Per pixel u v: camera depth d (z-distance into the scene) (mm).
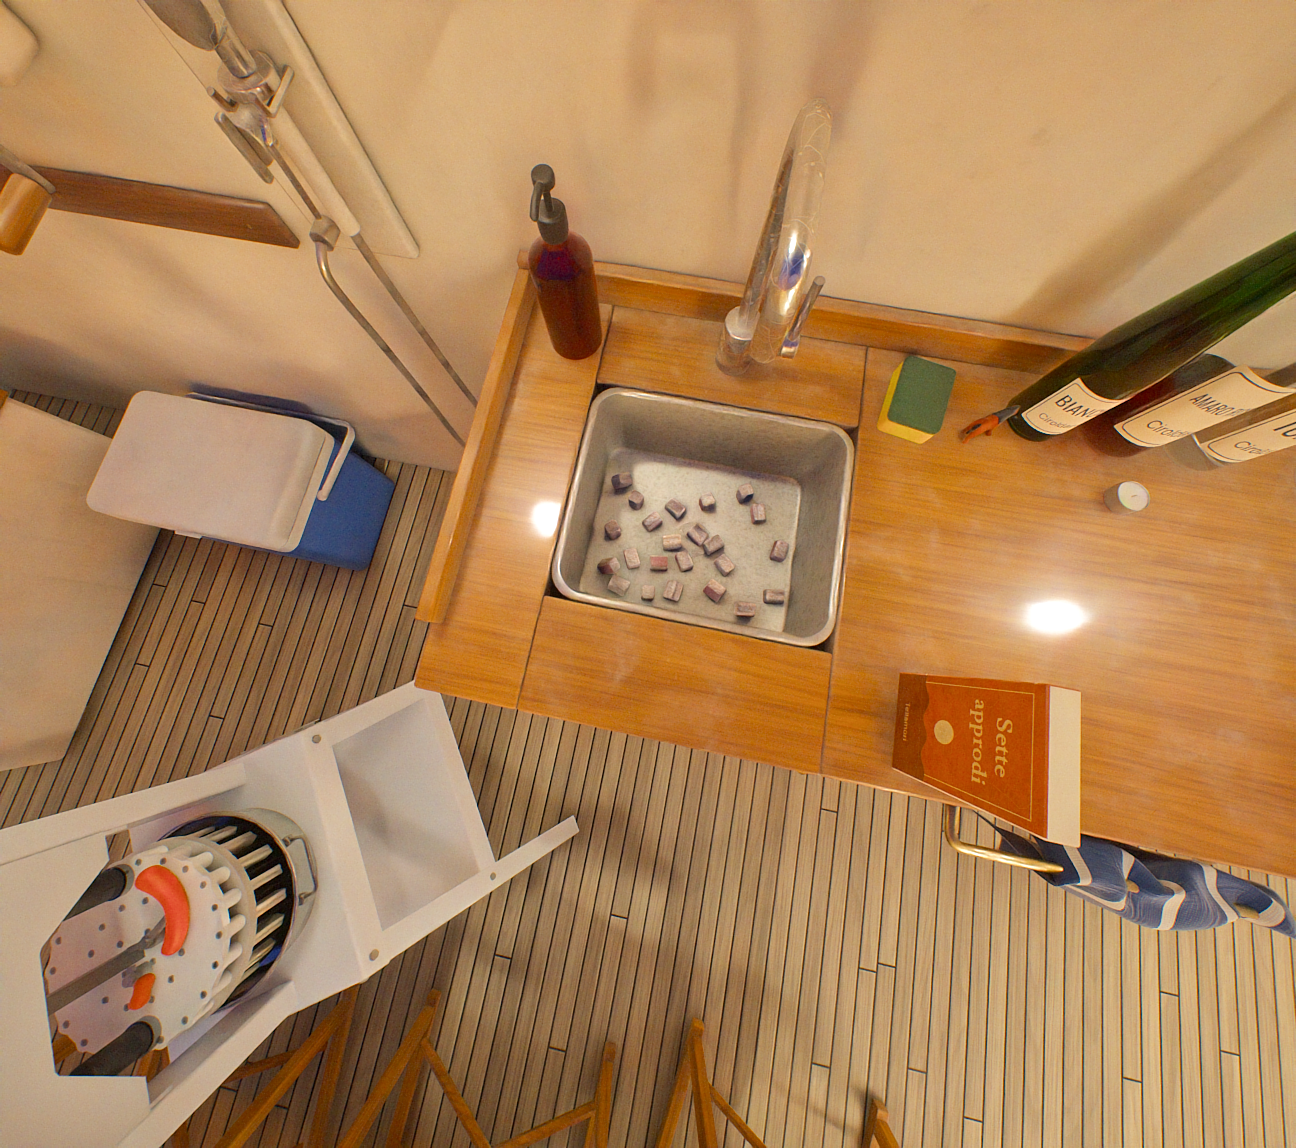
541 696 503
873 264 492
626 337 592
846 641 509
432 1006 1191
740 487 683
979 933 1227
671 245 519
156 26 408
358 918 761
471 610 523
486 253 585
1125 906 462
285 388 1133
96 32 423
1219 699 489
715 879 1265
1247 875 1243
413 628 1421
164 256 723
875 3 307
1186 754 479
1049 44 309
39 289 903
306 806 785
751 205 456
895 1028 1187
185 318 898
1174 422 468
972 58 323
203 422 1135
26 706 1227
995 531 531
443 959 1238
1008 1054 1172
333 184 478
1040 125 351
